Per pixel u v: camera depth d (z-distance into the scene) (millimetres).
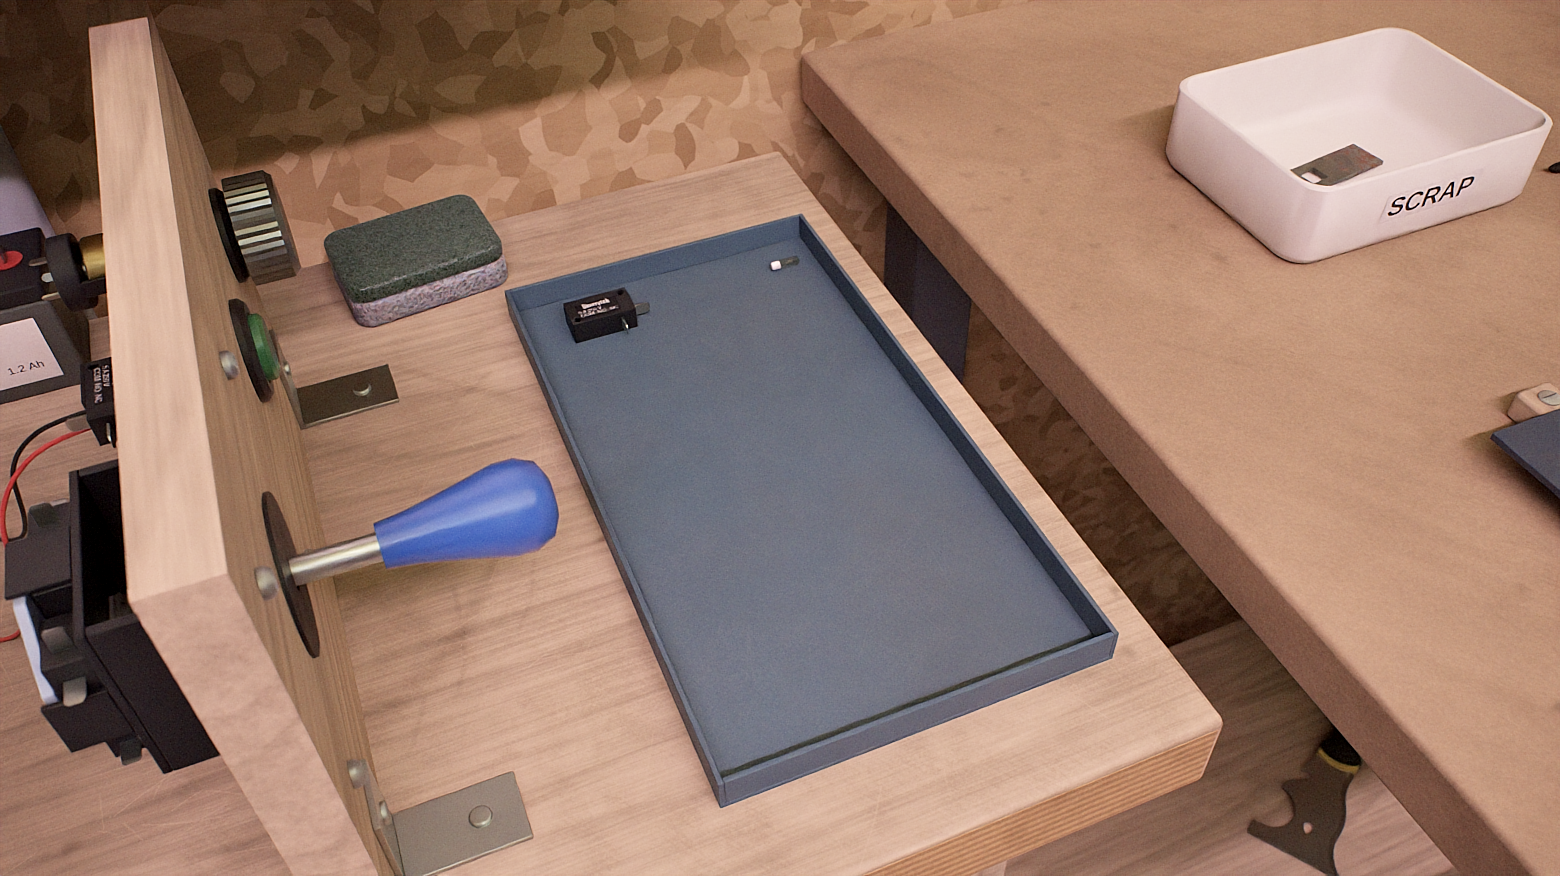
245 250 436
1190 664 1136
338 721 350
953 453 496
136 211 338
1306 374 497
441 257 560
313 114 613
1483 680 396
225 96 592
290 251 443
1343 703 410
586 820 391
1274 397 488
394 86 620
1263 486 456
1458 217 563
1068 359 512
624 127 684
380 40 603
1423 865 998
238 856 386
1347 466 462
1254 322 520
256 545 299
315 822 311
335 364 545
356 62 605
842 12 690
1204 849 1012
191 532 257
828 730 410
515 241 605
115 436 381
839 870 378
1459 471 459
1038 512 476
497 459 502
